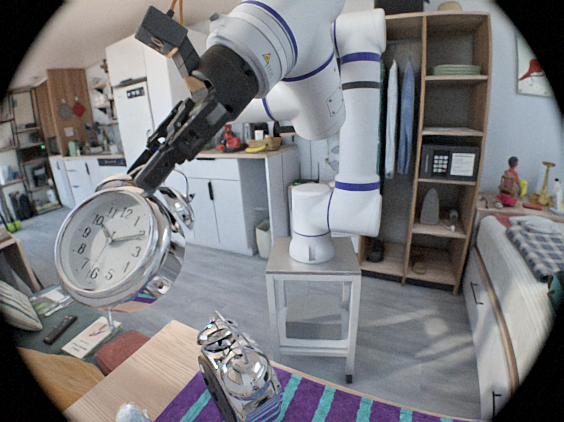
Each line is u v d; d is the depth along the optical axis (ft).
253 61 0.877
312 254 3.358
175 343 1.484
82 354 2.599
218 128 0.776
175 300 5.940
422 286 5.806
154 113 7.352
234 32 0.840
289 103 1.319
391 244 7.172
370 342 4.488
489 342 3.215
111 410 1.064
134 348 2.701
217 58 0.848
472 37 4.938
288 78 1.174
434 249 6.723
